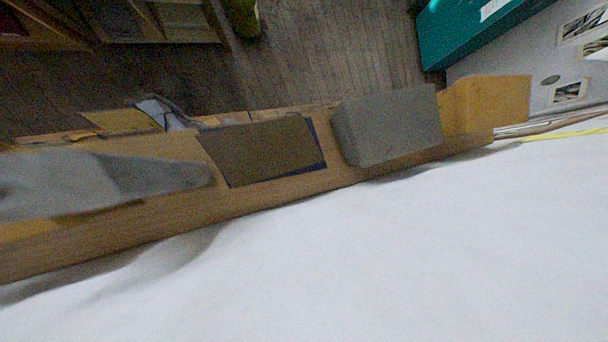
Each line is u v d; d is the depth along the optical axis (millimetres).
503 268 76
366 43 1801
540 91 1540
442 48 1764
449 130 323
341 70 1764
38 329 108
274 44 1496
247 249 157
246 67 1472
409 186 247
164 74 1299
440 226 122
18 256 210
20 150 148
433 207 157
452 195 175
